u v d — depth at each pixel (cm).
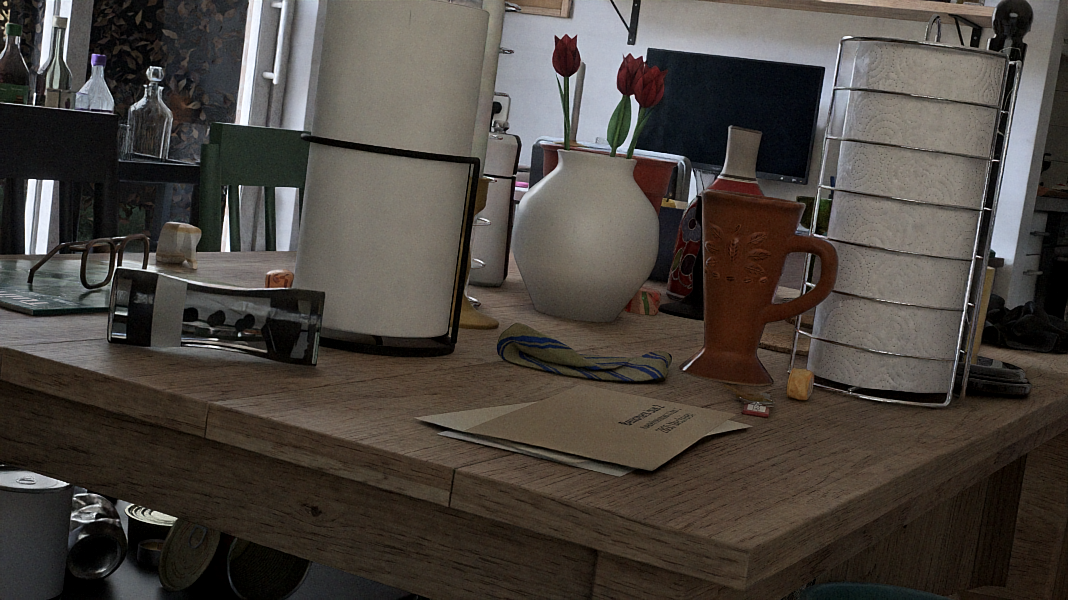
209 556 143.0
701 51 456.0
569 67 154.1
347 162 114.1
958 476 140.6
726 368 125.3
